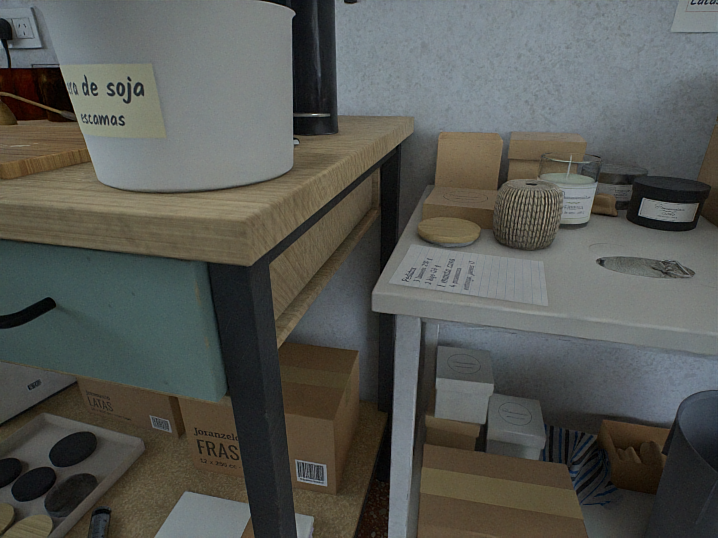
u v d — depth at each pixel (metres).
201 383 0.316
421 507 0.634
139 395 0.921
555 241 0.528
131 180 0.272
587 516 0.752
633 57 0.658
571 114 0.711
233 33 0.248
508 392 0.967
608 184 0.638
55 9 0.236
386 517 1.028
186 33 0.236
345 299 0.977
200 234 0.235
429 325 0.890
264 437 0.337
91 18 0.229
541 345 0.898
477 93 0.734
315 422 0.743
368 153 0.465
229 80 0.256
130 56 0.236
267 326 0.311
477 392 0.784
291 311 0.453
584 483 0.803
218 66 0.250
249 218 0.230
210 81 0.251
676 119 0.676
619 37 0.652
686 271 0.438
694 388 0.850
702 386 0.844
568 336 0.375
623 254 0.489
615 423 0.862
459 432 0.831
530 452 0.812
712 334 0.342
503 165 0.771
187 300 0.286
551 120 0.722
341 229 0.605
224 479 0.848
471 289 0.411
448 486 0.665
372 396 1.076
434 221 0.554
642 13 0.634
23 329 0.345
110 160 0.271
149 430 0.965
